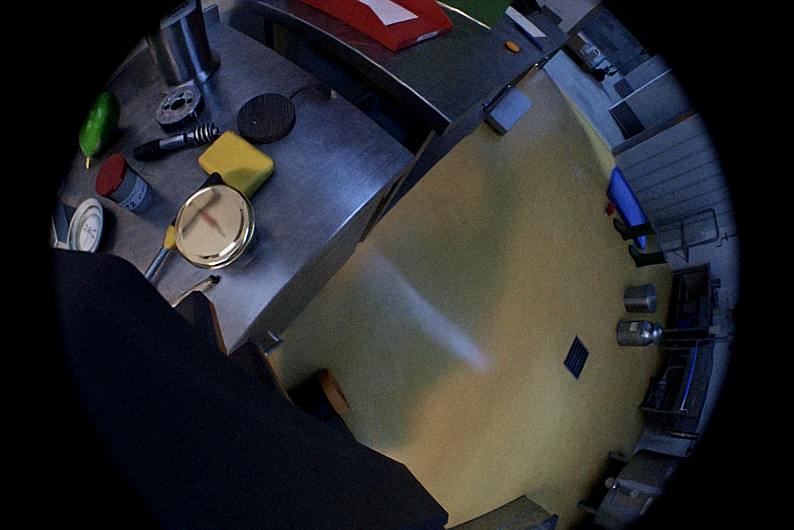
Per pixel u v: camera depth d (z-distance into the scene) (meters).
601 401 1.597
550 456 1.392
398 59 0.343
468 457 1.231
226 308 0.254
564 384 1.484
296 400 0.885
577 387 1.521
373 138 0.330
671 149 1.499
